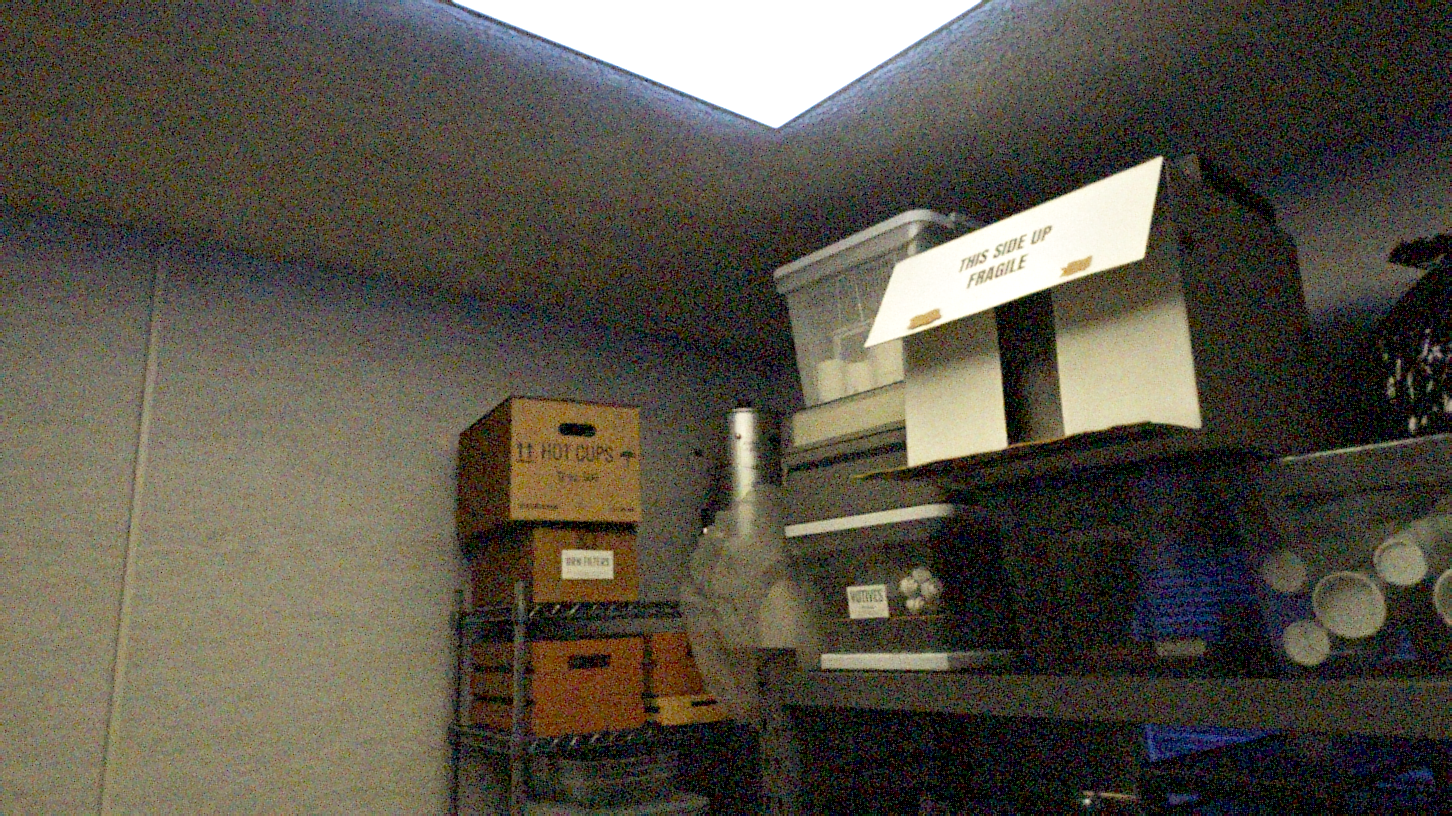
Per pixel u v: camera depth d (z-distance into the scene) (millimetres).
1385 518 1546
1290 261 1610
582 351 2843
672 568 2893
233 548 2156
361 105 1679
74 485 1992
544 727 1996
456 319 2608
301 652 2202
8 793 1830
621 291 2640
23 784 1847
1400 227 1879
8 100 1625
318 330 2369
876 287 2111
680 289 2641
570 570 2086
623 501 2150
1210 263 1407
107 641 1975
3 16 1411
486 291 2603
